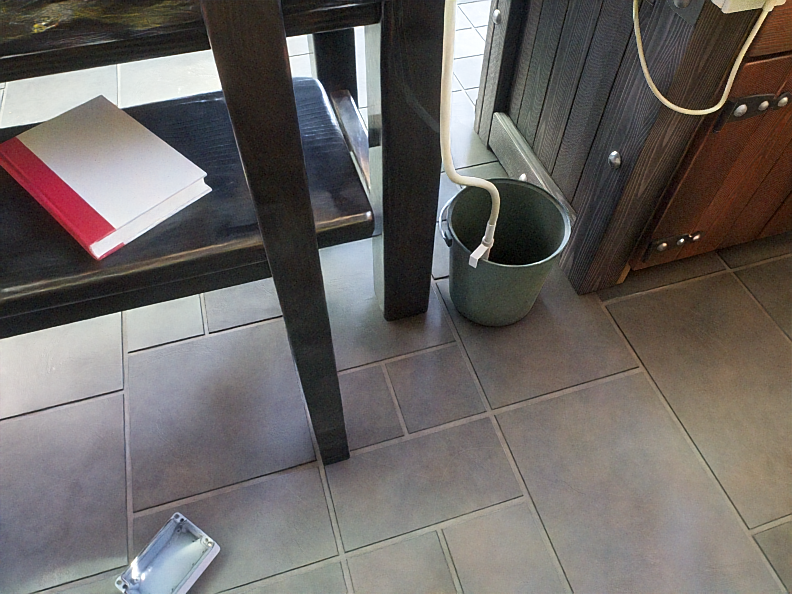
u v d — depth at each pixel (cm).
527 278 93.8
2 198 63.5
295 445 93.2
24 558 82.5
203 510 86.8
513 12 111.1
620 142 87.0
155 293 63.9
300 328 59.0
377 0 53.6
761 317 108.8
